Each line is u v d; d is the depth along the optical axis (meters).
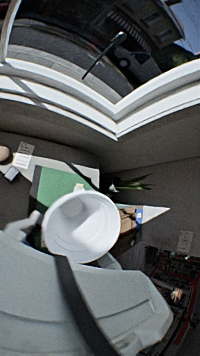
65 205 0.180
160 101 0.255
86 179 0.545
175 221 0.632
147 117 0.310
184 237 0.533
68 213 0.182
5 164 0.310
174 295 1.530
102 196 0.089
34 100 0.226
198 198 0.502
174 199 0.669
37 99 0.232
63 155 0.479
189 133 0.320
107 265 0.091
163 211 0.736
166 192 0.736
